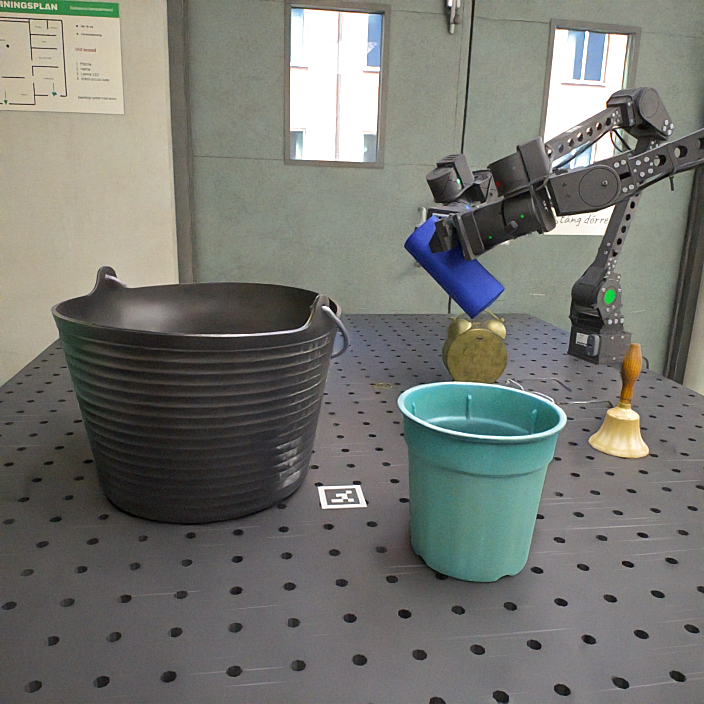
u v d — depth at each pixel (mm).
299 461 738
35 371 1216
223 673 489
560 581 617
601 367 1366
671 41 2251
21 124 1804
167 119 1893
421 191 2243
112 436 665
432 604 576
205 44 2005
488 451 556
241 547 654
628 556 663
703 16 2247
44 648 507
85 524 690
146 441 648
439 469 585
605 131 1267
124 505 703
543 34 2171
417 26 2097
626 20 2205
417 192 2241
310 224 2207
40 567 612
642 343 2556
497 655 517
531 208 852
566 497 784
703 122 2347
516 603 582
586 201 829
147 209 1922
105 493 734
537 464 575
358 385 1188
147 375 614
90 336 619
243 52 2029
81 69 1790
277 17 2019
